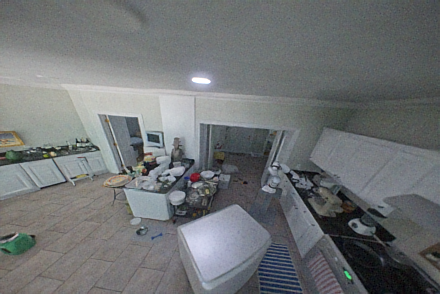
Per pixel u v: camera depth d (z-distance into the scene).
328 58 0.556
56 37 0.549
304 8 0.303
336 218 1.638
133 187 1.907
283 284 1.559
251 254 1.112
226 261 1.047
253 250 1.145
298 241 1.923
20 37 0.576
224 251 1.119
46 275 1.487
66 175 3.016
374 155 1.375
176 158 2.767
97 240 1.896
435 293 0.981
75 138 3.244
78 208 2.419
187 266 1.362
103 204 2.555
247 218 1.479
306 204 1.859
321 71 0.725
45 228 2.011
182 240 1.262
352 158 1.625
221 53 0.586
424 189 0.979
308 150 2.539
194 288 1.295
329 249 1.302
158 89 2.211
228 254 1.099
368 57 0.520
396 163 1.177
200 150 2.895
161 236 2.019
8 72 1.603
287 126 2.346
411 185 1.054
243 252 1.123
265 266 1.726
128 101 2.623
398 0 0.266
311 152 2.552
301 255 1.779
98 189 2.969
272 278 1.607
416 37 0.377
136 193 1.989
